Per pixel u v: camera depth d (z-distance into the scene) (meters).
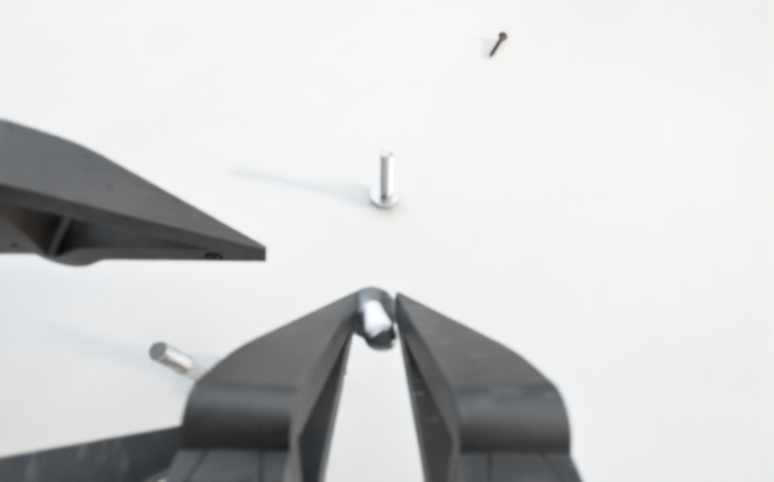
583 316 0.244
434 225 0.278
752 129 0.316
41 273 0.265
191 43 0.383
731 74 0.347
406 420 0.217
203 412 0.068
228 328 0.244
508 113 0.329
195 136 0.323
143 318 0.248
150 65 0.368
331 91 0.346
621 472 0.203
